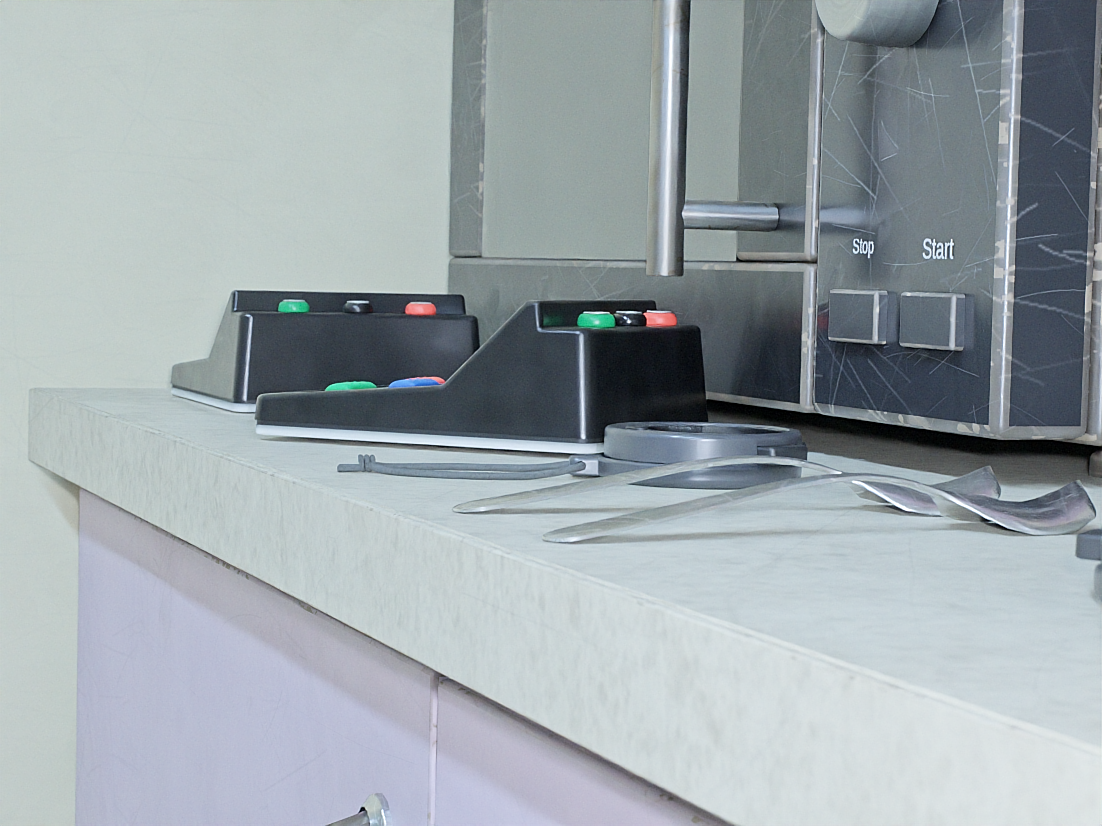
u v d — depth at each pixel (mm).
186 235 1102
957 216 677
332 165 1124
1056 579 470
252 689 781
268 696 762
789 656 376
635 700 432
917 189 697
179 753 881
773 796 381
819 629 396
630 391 759
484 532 528
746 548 510
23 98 1071
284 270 1119
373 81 1129
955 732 329
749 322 801
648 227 769
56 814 1098
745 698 390
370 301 950
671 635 418
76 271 1085
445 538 531
